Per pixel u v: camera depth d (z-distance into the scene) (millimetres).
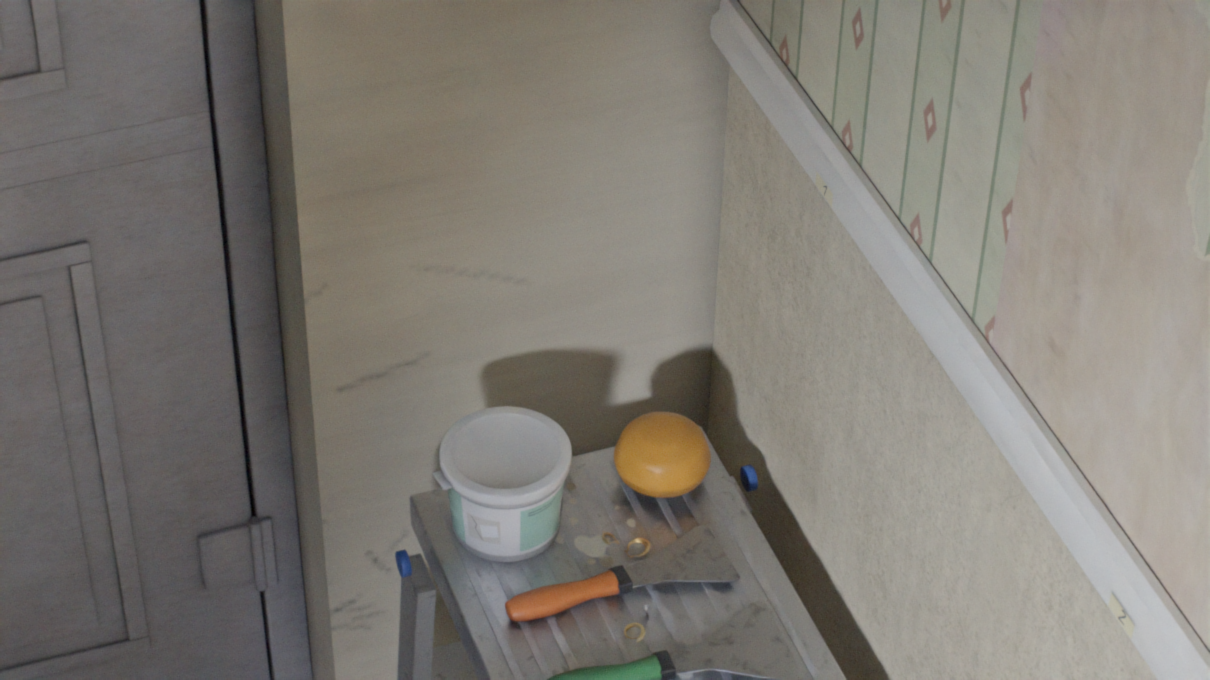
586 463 2375
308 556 2609
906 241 1958
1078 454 1760
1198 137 1505
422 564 2324
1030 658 1914
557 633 2206
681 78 2269
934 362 1974
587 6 2180
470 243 2304
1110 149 1618
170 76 2224
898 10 1893
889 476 2118
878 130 1982
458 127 2214
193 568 2621
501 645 2193
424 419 2425
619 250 2376
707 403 2552
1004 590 1935
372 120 2175
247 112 2269
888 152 1972
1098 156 1636
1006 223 1793
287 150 2192
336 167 2194
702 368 2517
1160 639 1659
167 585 2623
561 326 2411
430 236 2282
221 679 2744
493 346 2396
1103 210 1646
